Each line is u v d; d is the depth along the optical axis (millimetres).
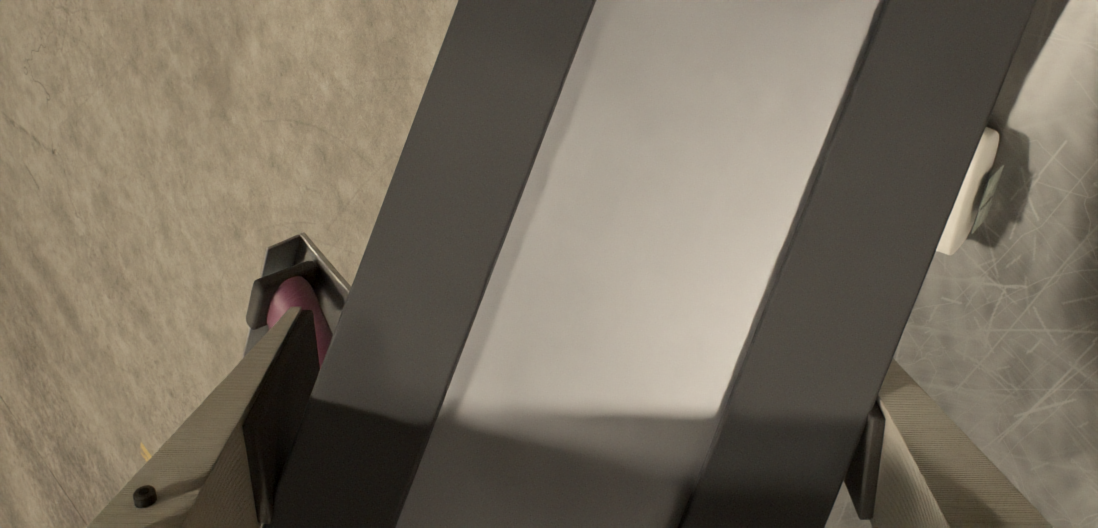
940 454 116
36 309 3198
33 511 3843
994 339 431
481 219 132
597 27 132
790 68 130
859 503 131
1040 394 425
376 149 1857
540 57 131
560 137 133
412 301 133
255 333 831
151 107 2346
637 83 132
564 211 133
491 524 134
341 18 1811
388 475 133
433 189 132
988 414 443
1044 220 403
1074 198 393
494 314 134
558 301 133
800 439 128
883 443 126
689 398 132
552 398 133
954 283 435
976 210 402
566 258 133
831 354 127
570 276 133
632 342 132
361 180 1914
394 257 133
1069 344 411
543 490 134
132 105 2402
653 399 132
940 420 122
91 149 2611
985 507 107
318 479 134
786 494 128
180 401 2716
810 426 127
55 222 2899
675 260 132
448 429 135
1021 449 438
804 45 130
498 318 134
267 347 145
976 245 424
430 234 132
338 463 134
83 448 3296
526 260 134
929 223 126
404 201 133
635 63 132
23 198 2998
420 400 133
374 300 133
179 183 2367
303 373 151
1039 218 404
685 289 131
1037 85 390
